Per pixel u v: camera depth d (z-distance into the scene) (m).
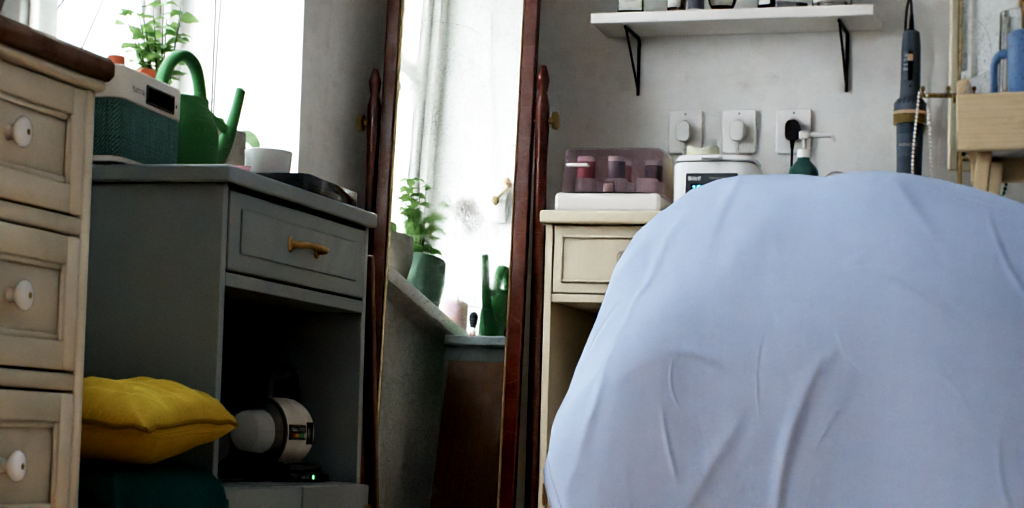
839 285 1.084
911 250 1.072
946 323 1.051
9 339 2.315
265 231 3.075
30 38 2.317
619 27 4.259
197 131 3.361
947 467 1.037
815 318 1.082
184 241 2.960
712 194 1.163
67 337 2.442
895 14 4.155
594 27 4.395
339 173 4.298
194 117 3.364
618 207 3.977
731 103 4.270
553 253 3.955
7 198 2.312
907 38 4.041
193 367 2.940
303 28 4.103
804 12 4.069
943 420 1.042
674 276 1.130
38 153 2.387
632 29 4.273
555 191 4.401
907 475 1.049
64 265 2.441
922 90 3.768
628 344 1.118
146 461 2.683
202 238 2.950
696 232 1.144
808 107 4.208
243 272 3.009
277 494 3.095
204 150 3.374
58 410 2.423
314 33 4.158
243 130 3.910
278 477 3.306
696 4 4.172
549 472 1.129
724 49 4.283
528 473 4.107
